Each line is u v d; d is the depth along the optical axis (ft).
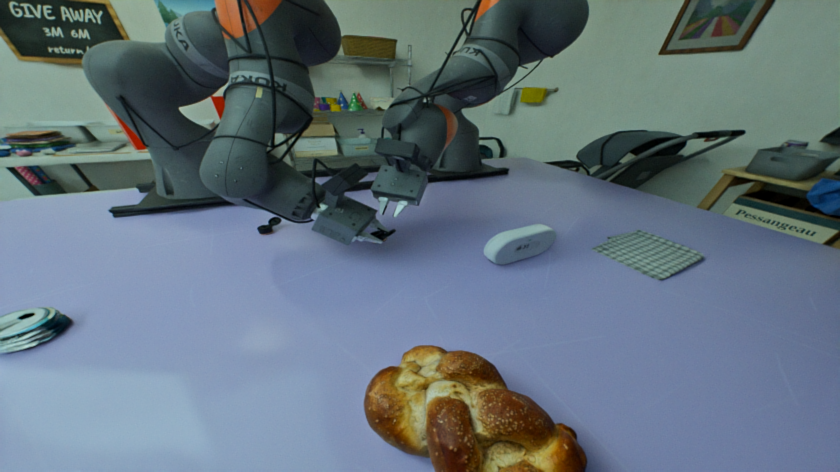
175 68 2.094
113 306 1.459
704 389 1.152
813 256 2.152
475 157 3.604
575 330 1.413
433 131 1.875
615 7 5.226
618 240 2.233
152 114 2.100
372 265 1.861
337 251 2.001
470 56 1.804
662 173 5.257
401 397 0.945
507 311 1.518
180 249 1.960
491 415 0.854
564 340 1.354
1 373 1.118
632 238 2.272
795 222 3.292
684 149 4.875
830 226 3.081
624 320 1.486
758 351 1.333
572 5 1.780
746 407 1.091
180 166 2.395
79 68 5.197
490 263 1.926
